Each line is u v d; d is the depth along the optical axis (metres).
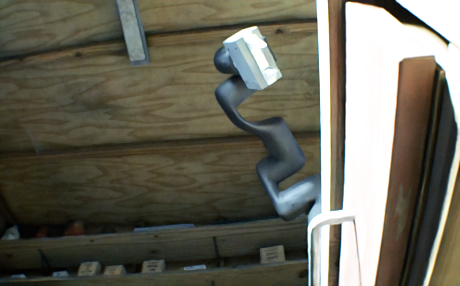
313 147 1.979
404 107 0.208
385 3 0.293
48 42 1.766
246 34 0.894
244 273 1.704
